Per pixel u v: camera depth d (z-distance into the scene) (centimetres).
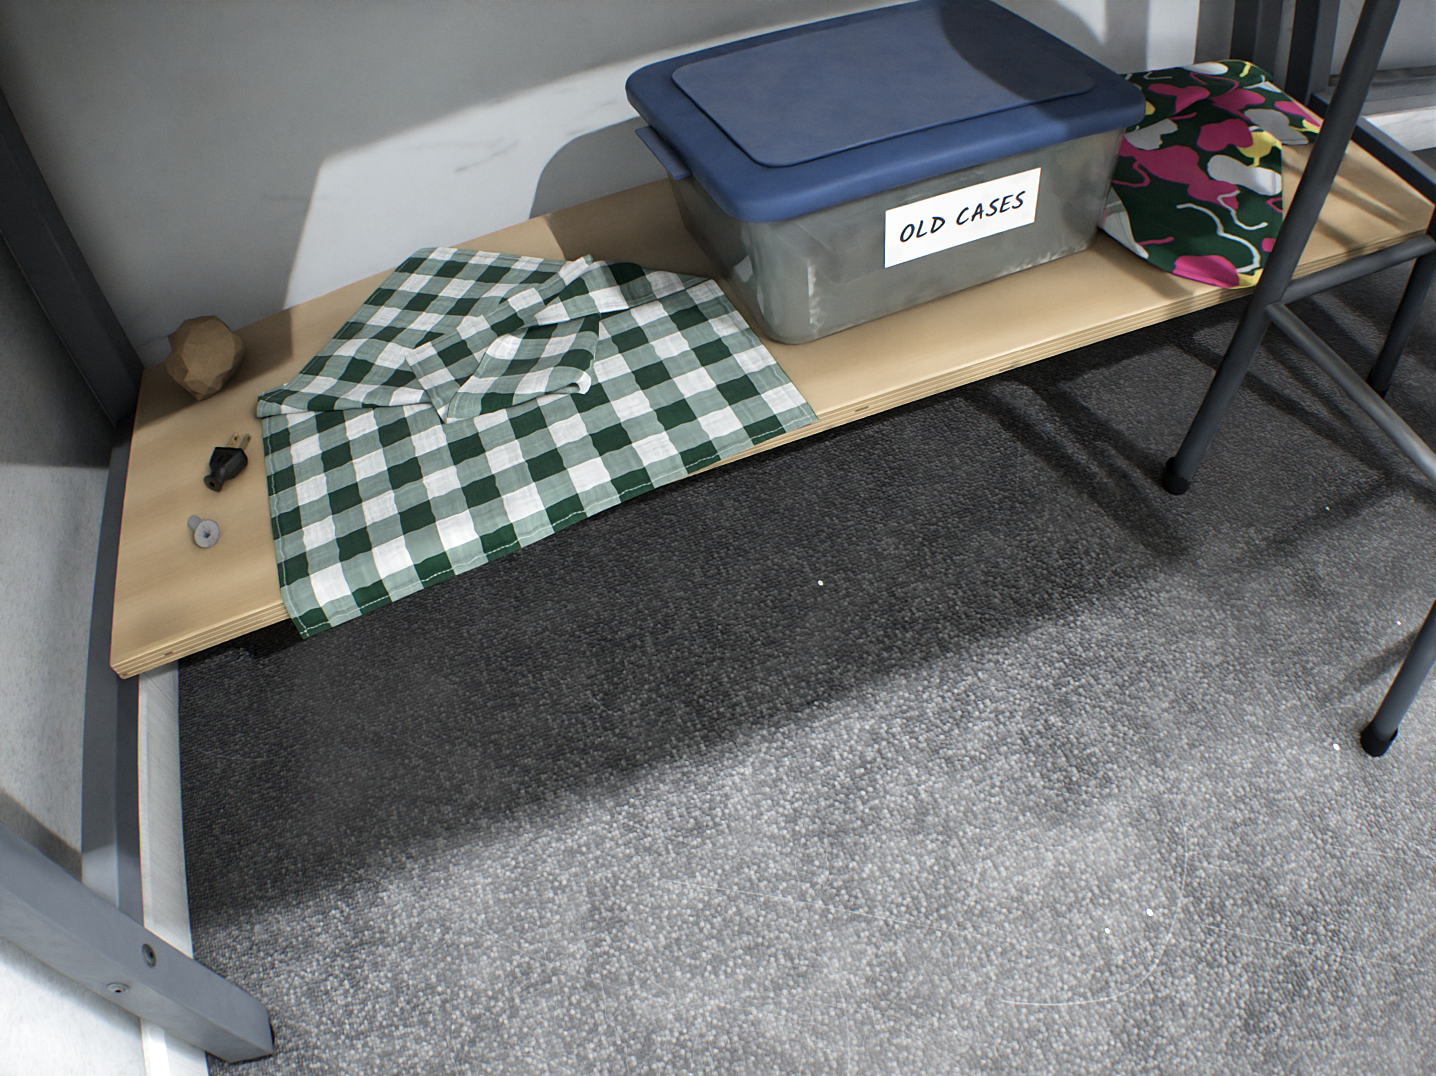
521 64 78.8
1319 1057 51.6
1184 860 62.8
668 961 64.4
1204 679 71.3
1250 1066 52.6
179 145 72.6
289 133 75.8
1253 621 73.6
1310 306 95.9
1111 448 87.0
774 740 74.0
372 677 82.3
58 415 76.5
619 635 81.7
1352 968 54.8
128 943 48.8
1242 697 69.7
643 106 67.7
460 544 62.1
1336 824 61.7
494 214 88.4
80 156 69.3
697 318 72.0
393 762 76.9
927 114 61.0
